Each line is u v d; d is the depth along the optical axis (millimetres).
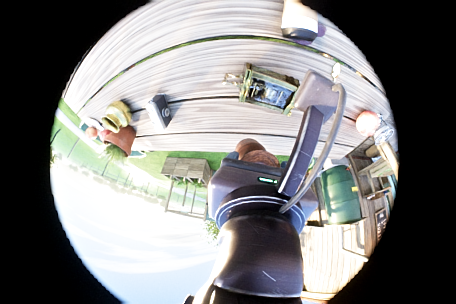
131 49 116
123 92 221
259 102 183
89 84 146
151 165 2929
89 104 219
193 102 279
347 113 195
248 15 82
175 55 157
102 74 141
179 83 224
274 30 98
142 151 1013
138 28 78
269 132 357
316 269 1046
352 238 658
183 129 388
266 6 59
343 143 312
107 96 217
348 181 840
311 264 1251
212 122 347
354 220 600
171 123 360
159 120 262
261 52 145
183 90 243
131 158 2645
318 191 1806
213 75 206
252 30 108
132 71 169
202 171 2005
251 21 92
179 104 285
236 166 102
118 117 235
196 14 82
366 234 474
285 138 369
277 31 98
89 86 152
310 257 1388
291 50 124
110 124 248
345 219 699
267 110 278
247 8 69
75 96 151
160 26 91
